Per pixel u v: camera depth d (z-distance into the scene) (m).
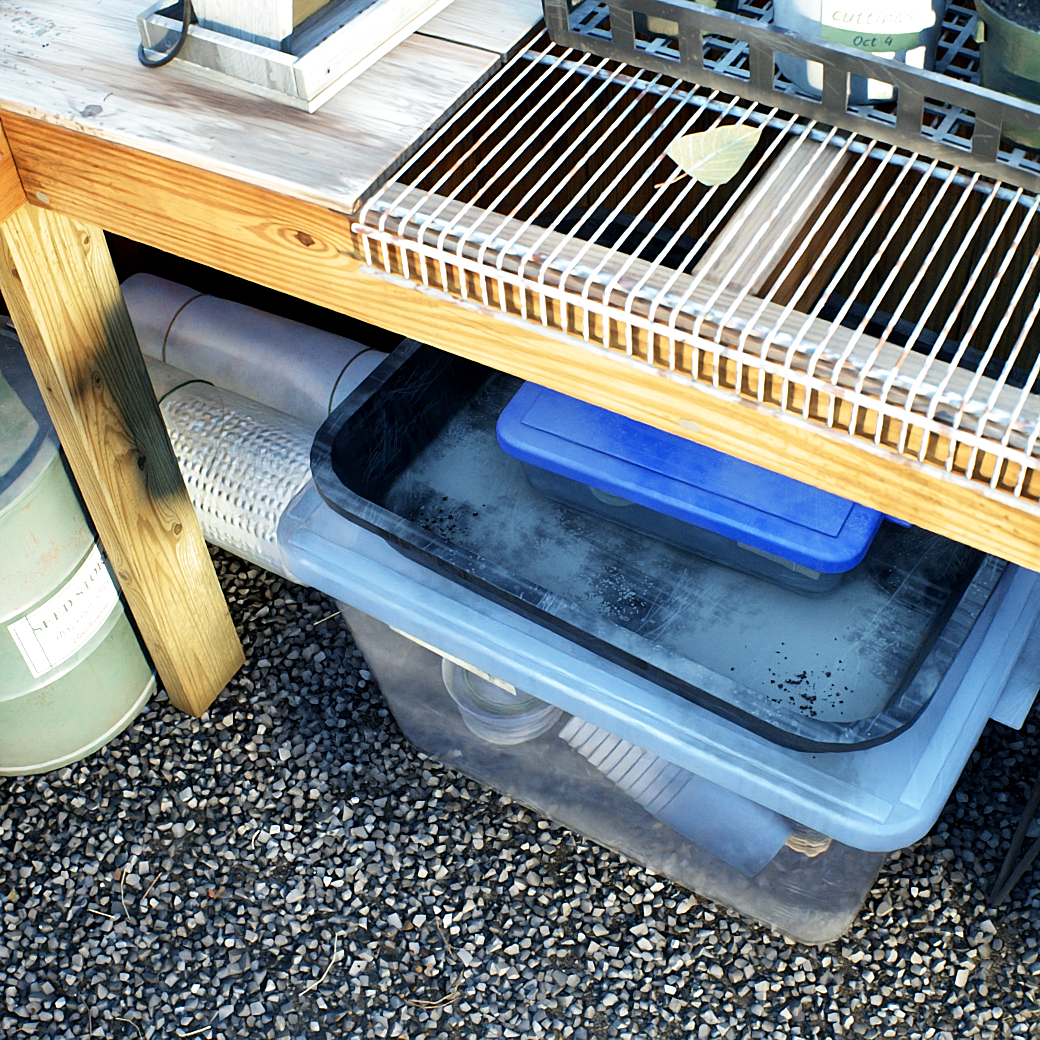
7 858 1.506
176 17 0.970
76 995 1.403
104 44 0.992
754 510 1.175
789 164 0.873
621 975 1.390
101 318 1.225
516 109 1.580
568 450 1.226
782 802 1.117
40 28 1.016
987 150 0.826
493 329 0.876
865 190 0.838
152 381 1.690
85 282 1.190
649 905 1.432
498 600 1.220
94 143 0.947
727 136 0.869
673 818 1.320
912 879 1.430
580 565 1.254
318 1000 1.387
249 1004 1.394
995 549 0.787
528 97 1.558
